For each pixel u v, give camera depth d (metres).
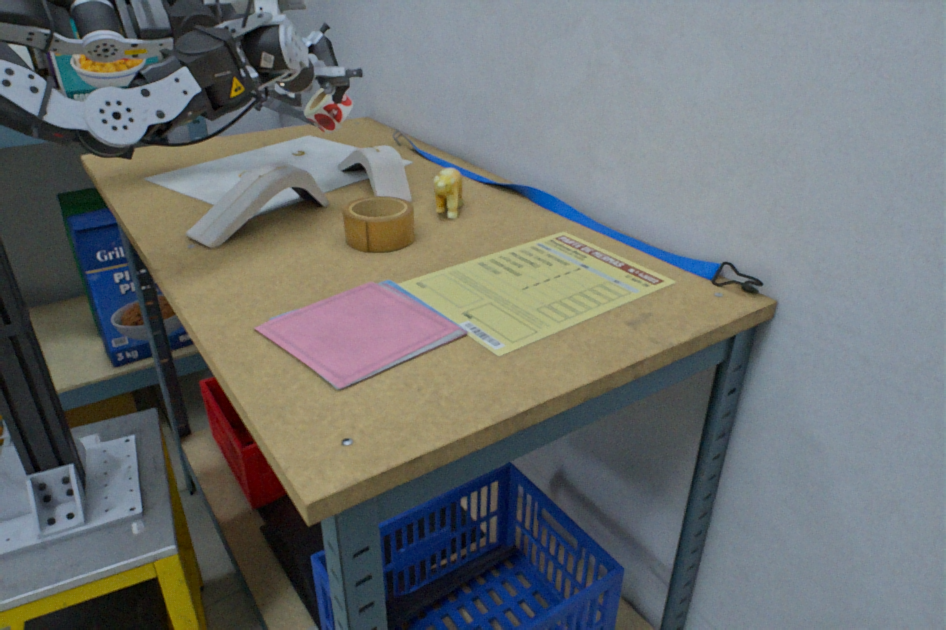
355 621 0.668
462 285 0.873
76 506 1.040
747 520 0.996
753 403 0.928
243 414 0.655
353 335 0.757
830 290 0.792
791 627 0.983
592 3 0.971
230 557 1.421
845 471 0.841
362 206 1.006
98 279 1.586
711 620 1.121
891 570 0.827
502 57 1.169
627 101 0.966
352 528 0.612
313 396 0.665
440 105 1.372
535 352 0.738
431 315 0.797
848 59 0.708
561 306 0.827
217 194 1.152
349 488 0.562
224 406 1.657
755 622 1.039
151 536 1.011
